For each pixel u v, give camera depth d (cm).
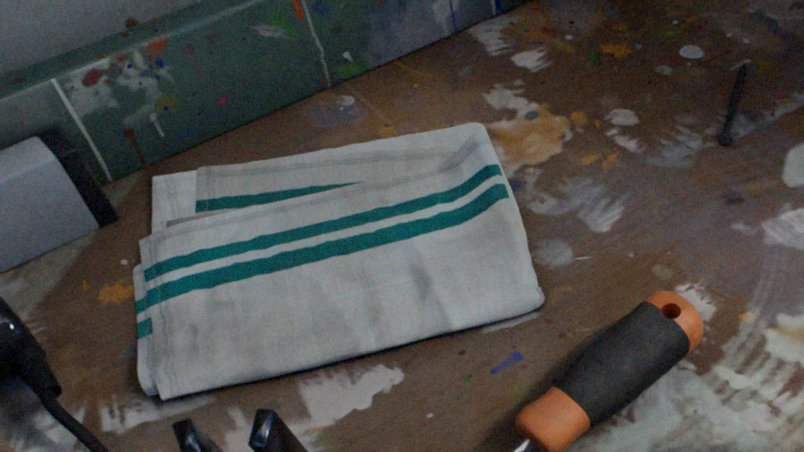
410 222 55.4
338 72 61.8
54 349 50.5
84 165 52.1
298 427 48.8
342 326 50.5
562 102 62.8
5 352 47.1
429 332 51.3
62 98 52.1
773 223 58.0
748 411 50.7
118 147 55.8
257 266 53.1
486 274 52.8
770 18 68.6
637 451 49.1
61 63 51.8
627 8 68.4
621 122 62.0
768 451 49.5
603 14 67.9
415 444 48.6
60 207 52.7
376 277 53.1
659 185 59.2
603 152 60.5
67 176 52.0
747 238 57.3
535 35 66.2
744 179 59.9
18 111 51.1
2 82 50.8
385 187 57.0
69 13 52.5
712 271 55.8
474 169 57.0
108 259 53.9
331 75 61.7
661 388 51.2
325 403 49.6
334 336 50.2
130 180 57.2
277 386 50.0
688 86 64.3
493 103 62.4
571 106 62.6
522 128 61.3
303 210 55.5
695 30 67.4
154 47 53.5
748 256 56.5
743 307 54.5
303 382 50.3
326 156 58.2
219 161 58.4
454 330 51.8
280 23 57.3
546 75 64.1
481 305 51.7
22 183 50.6
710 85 64.4
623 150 60.7
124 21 54.5
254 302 51.7
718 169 60.2
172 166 57.9
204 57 55.7
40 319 51.5
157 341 50.1
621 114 62.4
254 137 59.6
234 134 59.6
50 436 47.8
